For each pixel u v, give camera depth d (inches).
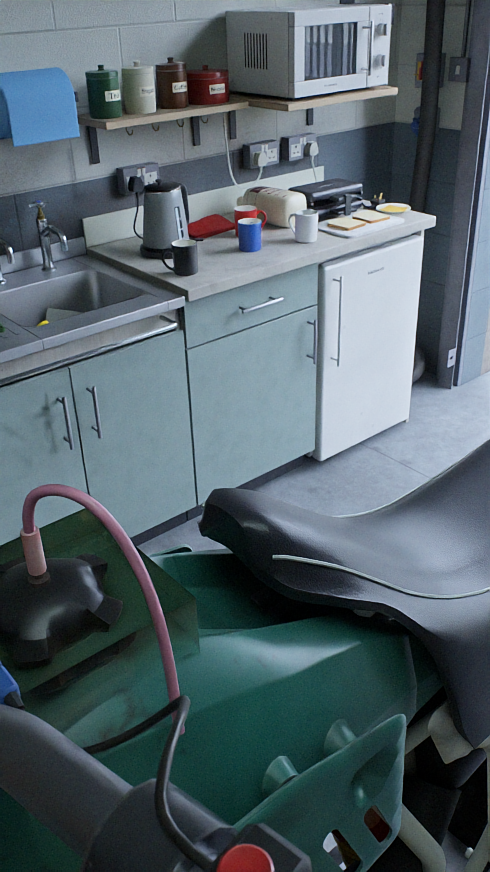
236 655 19.59
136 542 108.45
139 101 99.46
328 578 21.58
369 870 33.04
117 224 110.75
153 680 18.12
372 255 112.63
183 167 114.83
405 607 23.10
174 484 105.12
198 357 99.52
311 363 113.54
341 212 115.95
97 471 96.03
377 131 136.97
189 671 18.63
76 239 107.45
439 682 27.16
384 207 120.35
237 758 19.24
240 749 19.26
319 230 112.43
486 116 123.78
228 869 7.05
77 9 96.86
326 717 21.74
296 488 119.74
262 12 103.29
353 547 22.91
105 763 16.98
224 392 104.67
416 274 120.60
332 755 19.71
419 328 150.62
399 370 127.02
